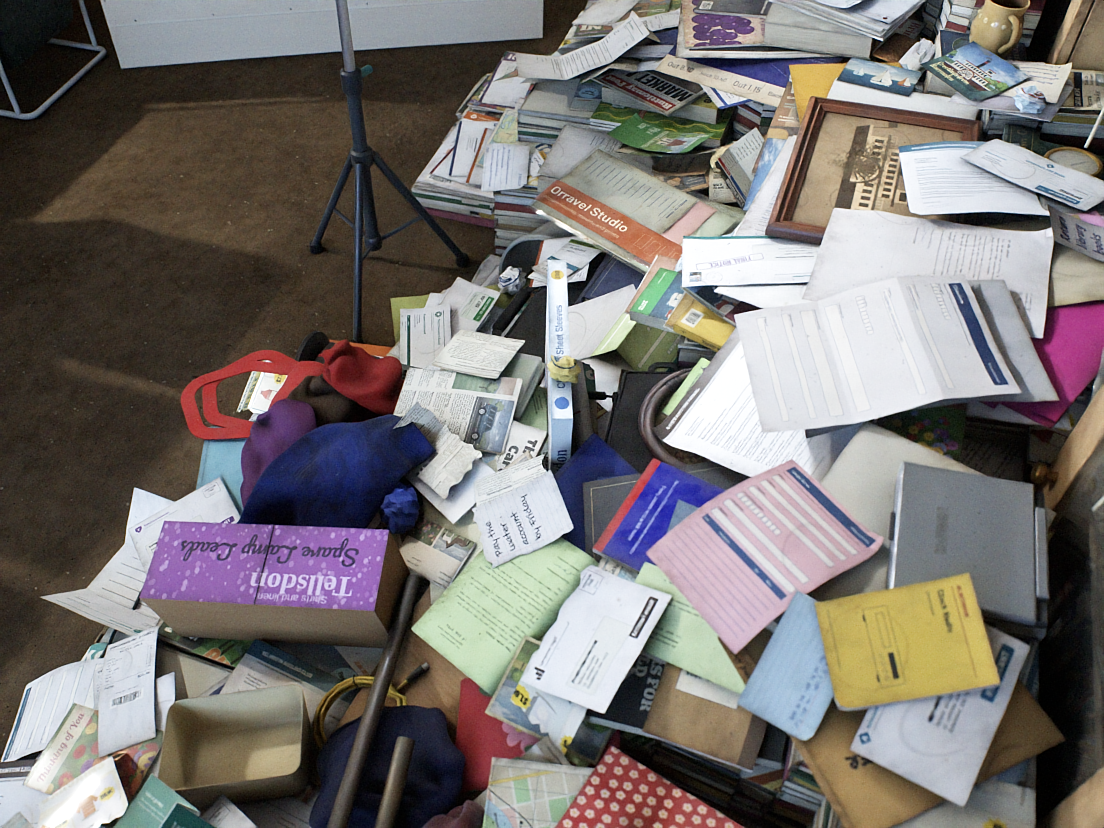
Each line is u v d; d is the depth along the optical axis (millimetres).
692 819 1049
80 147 2580
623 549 1223
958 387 1133
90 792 1188
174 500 1862
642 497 1262
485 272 2260
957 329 1199
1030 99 1505
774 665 964
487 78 2668
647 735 1122
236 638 1401
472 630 1249
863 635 948
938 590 943
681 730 1085
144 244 2332
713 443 1312
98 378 2055
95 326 2153
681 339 1532
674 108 2079
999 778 903
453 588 1291
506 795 1085
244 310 2195
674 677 1115
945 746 892
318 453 1487
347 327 2168
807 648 965
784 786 1057
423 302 2045
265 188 2479
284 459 1488
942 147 1550
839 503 1080
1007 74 1594
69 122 2653
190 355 2104
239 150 2581
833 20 1884
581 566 1261
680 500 1192
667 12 2310
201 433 1667
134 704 1318
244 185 2485
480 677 1207
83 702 1473
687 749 1086
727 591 1013
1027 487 1033
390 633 1321
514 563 1290
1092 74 1606
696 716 1089
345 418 1587
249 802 1230
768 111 2023
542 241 2058
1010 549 983
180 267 2283
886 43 1906
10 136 2608
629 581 1181
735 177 1936
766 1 2059
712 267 1495
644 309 1553
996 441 1245
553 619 1237
